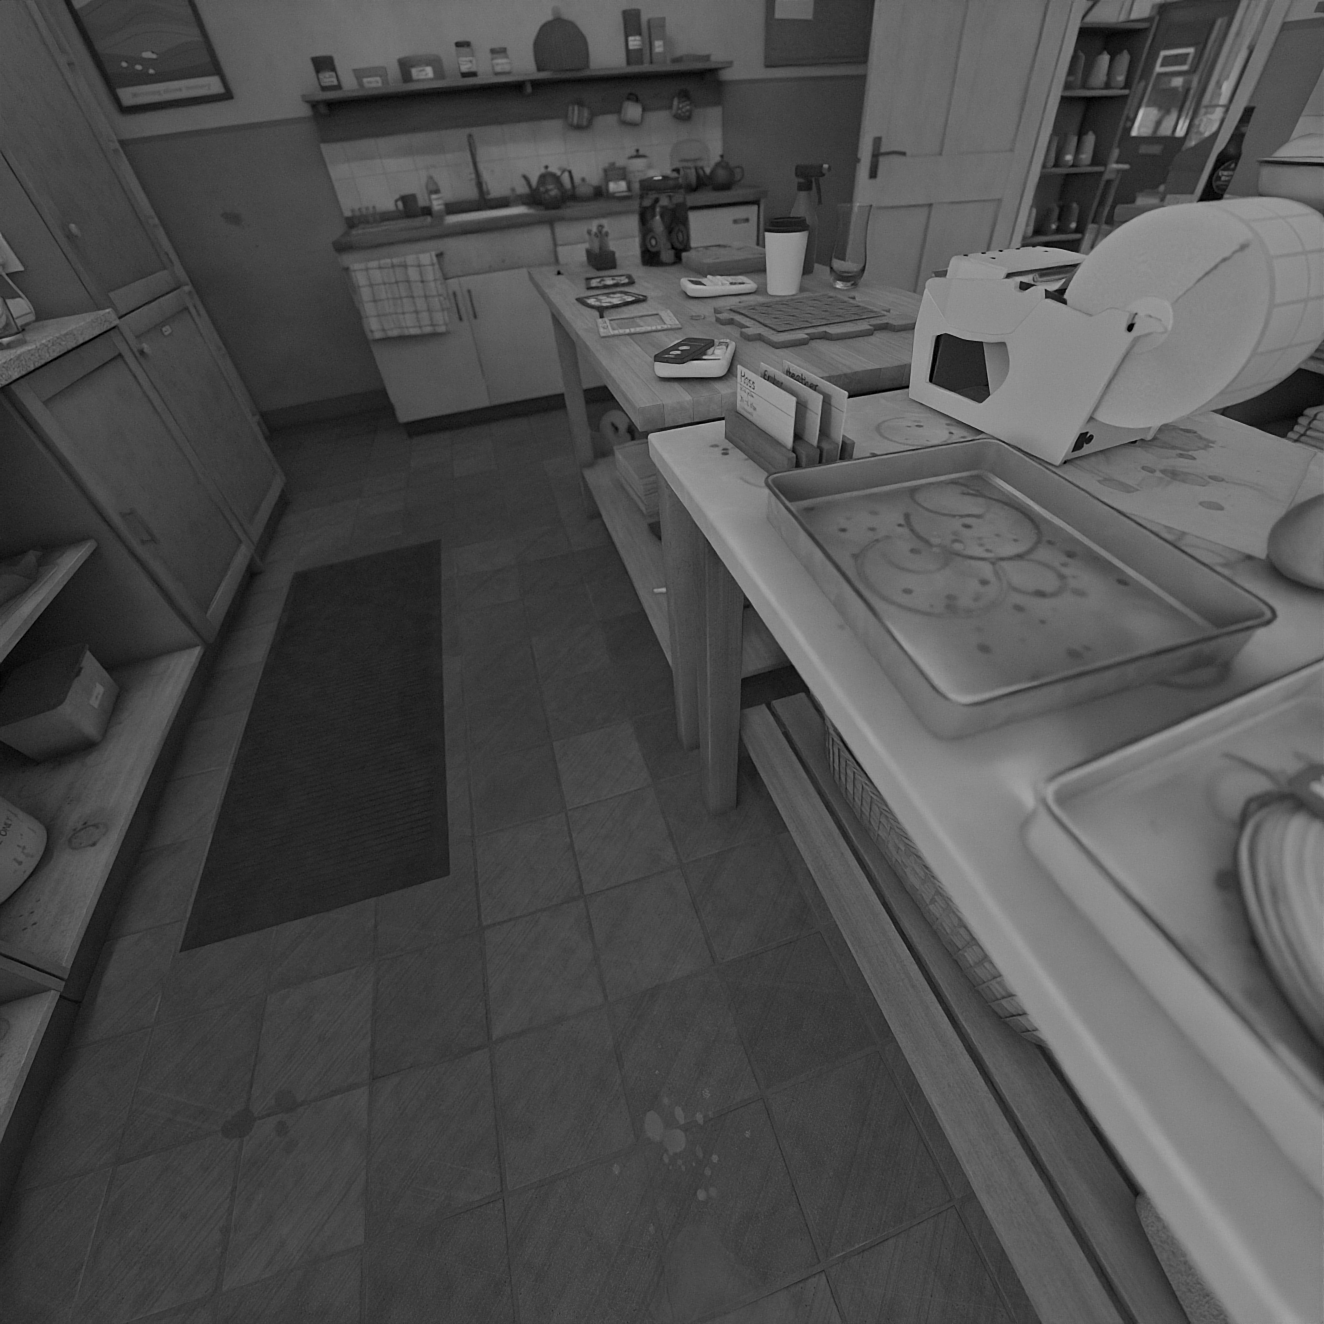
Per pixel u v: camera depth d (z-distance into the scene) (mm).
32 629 1409
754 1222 752
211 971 1040
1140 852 284
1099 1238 538
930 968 741
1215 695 360
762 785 1277
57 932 989
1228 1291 186
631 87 2654
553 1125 847
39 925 1000
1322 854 236
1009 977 273
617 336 1008
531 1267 731
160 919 1119
